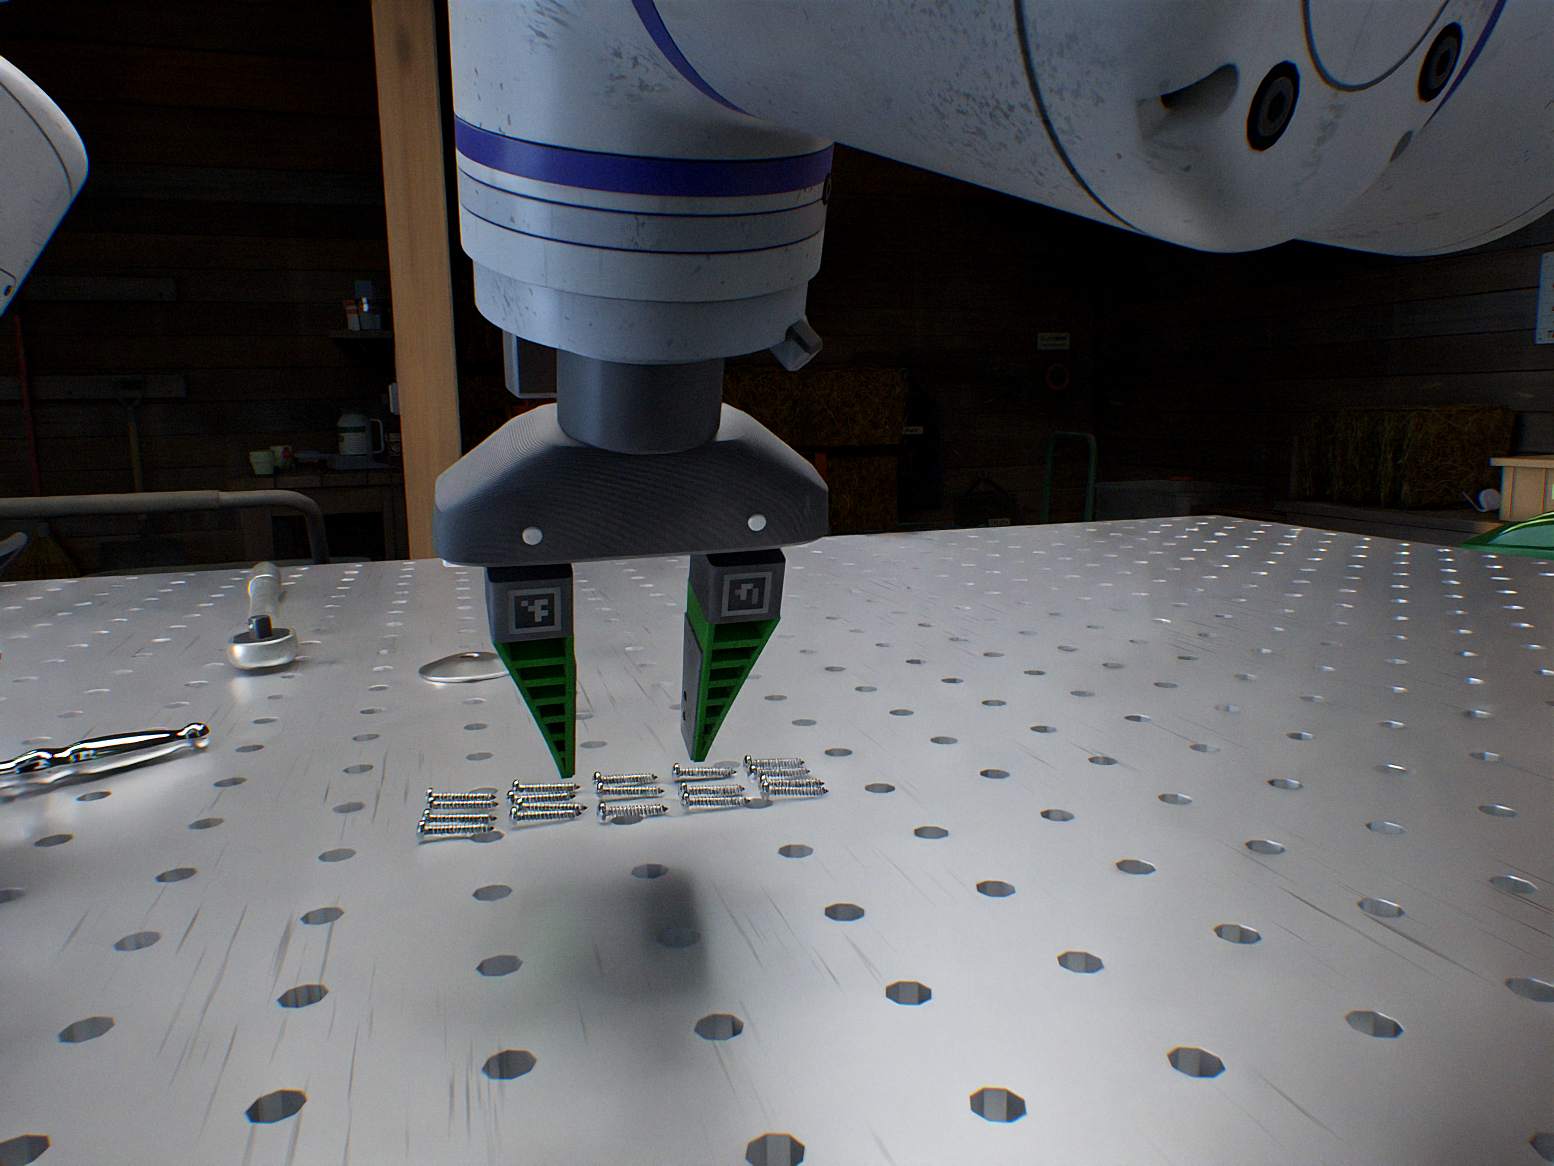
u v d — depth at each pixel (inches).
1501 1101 9.62
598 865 14.98
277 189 189.16
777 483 13.65
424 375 69.39
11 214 16.70
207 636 31.09
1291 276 189.64
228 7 183.30
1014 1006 11.29
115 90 179.86
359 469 156.37
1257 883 14.01
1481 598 32.86
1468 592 33.88
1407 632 28.43
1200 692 23.09
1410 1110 9.53
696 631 15.20
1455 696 22.39
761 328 11.58
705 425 12.92
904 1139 9.29
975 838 15.64
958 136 6.94
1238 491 191.23
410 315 68.67
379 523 201.41
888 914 13.37
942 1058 10.42
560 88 9.84
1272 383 195.38
